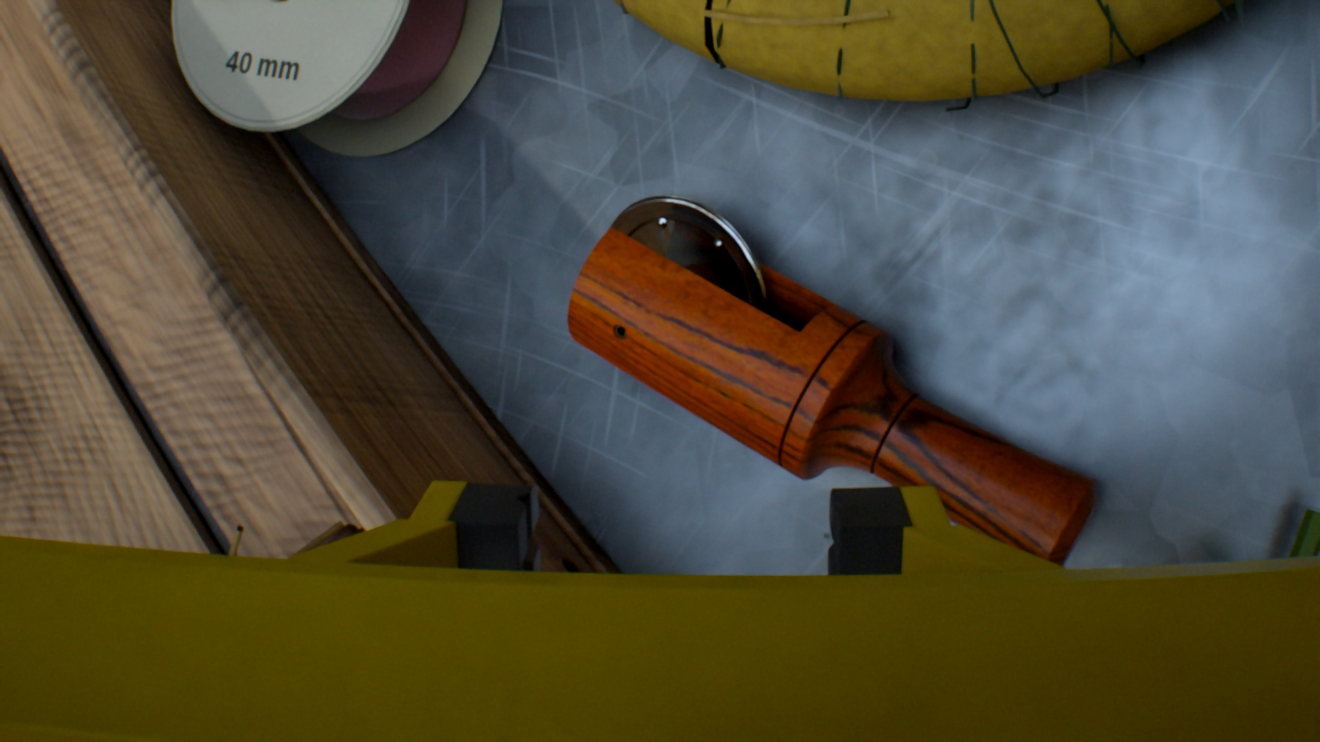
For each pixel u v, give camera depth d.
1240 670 0.103
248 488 0.359
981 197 0.301
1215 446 0.269
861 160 0.315
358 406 0.292
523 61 0.360
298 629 0.112
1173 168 0.285
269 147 0.375
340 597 0.118
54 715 0.094
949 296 0.300
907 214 0.308
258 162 0.361
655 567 0.315
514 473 0.321
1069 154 0.295
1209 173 0.281
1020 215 0.297
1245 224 0.276
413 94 0.367
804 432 0.269
